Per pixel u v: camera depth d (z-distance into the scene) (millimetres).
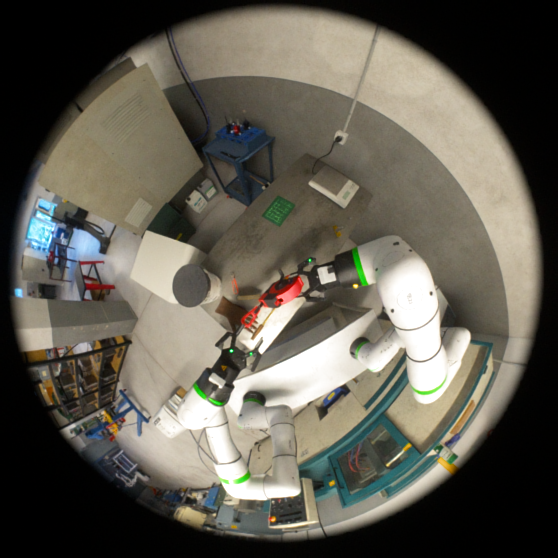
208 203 1800
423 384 188
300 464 634
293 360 809
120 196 834
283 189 869
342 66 229
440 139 249
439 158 335
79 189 395
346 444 606
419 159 444
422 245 894
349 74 260
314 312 1593
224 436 302
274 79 464
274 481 193
